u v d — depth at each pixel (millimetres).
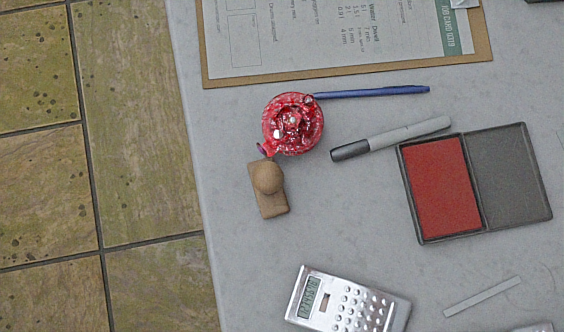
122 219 1441
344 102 728
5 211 1441
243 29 742
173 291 1406
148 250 1426
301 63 733
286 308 667
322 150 715
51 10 1552
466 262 689
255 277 683
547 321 665
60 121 1490
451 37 742
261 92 729
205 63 733
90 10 1553
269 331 671
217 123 721
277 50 737
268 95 729
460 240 694
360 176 709
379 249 691
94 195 1457
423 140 704
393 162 713
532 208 699
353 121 723
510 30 749
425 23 746
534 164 708
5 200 1448
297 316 663
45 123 1488
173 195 1454
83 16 1548
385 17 747
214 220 696
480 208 690
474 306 678
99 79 1513
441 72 737
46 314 1393
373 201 703
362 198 703
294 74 731
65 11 1552
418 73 736
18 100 1501
